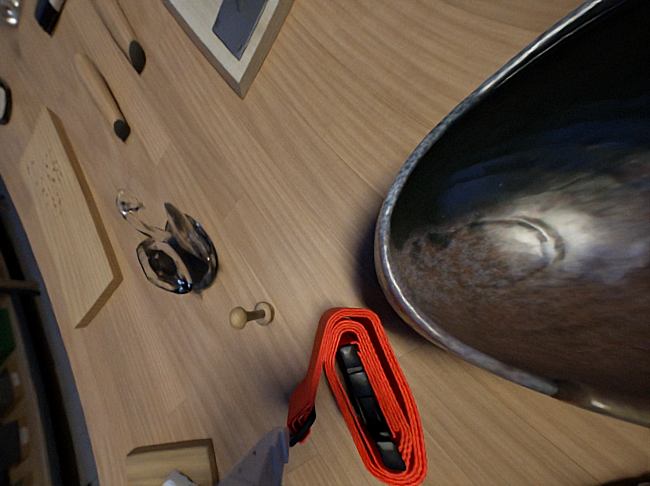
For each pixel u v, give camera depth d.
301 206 0.200
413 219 0.145
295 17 0.212
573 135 0.123
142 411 0.290
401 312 0.117
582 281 0.125
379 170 0.174
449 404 0.153
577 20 0.100
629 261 0.121
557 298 0.127
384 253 0.115
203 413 0.243
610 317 0.119
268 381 0.208
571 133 0.123
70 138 0.395
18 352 1.843
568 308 0.124
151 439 0.279
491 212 0.138
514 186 0.133
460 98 0.159
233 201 0.235
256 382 0.214
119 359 0.317
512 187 0.134
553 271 0.129
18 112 0.473
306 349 0.193
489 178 0.135
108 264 0.309
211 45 0.235
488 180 0.135
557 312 0.125
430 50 0.168
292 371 0.198
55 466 1.569
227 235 0.237
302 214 0.199
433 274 0.145
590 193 0.126
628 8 0.101
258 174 0.222
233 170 0.237
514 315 0.129
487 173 0.134
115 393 0.318
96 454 0.329
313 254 0.193
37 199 0.404
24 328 1.880
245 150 0.231
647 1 0.101
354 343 0.131
